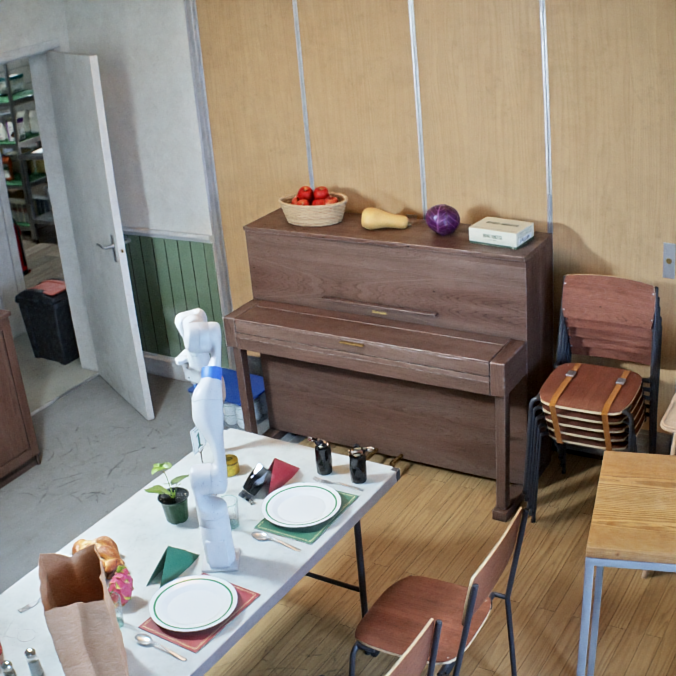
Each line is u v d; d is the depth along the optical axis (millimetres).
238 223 5309
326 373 4836
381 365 4313
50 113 5501
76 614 2276
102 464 5079
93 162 5032
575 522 4237
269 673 3537
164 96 5177
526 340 4164
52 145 5593
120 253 5083
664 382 4327
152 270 5729
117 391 5847
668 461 2792
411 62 4385
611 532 2509
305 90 4749
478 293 4202
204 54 4984
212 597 2793
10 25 5006
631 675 3315
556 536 4159
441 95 4374
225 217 5341
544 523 4258
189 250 5507
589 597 2527
